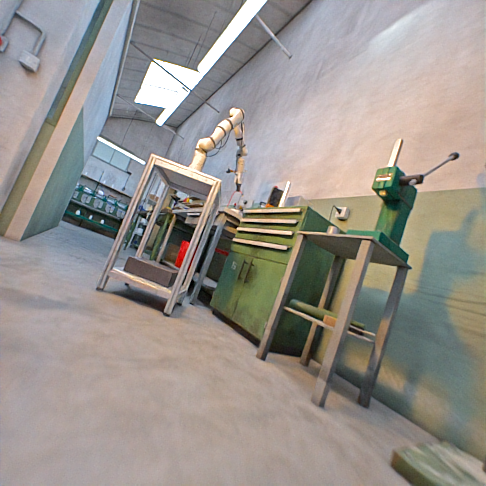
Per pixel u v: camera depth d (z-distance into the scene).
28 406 0.488
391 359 1.397
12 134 1.727
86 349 0.770
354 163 2.096
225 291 1.967
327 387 1.008
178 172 1.554
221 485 0.472
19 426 0.440
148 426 0.549
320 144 2.531
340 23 3.019
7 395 0.496
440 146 1.592
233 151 4.279
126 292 1.691
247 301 1.711
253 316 1.610
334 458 0.693
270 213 1.855
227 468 0.516
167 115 4.631
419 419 1.222
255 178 3.348
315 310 1.330
